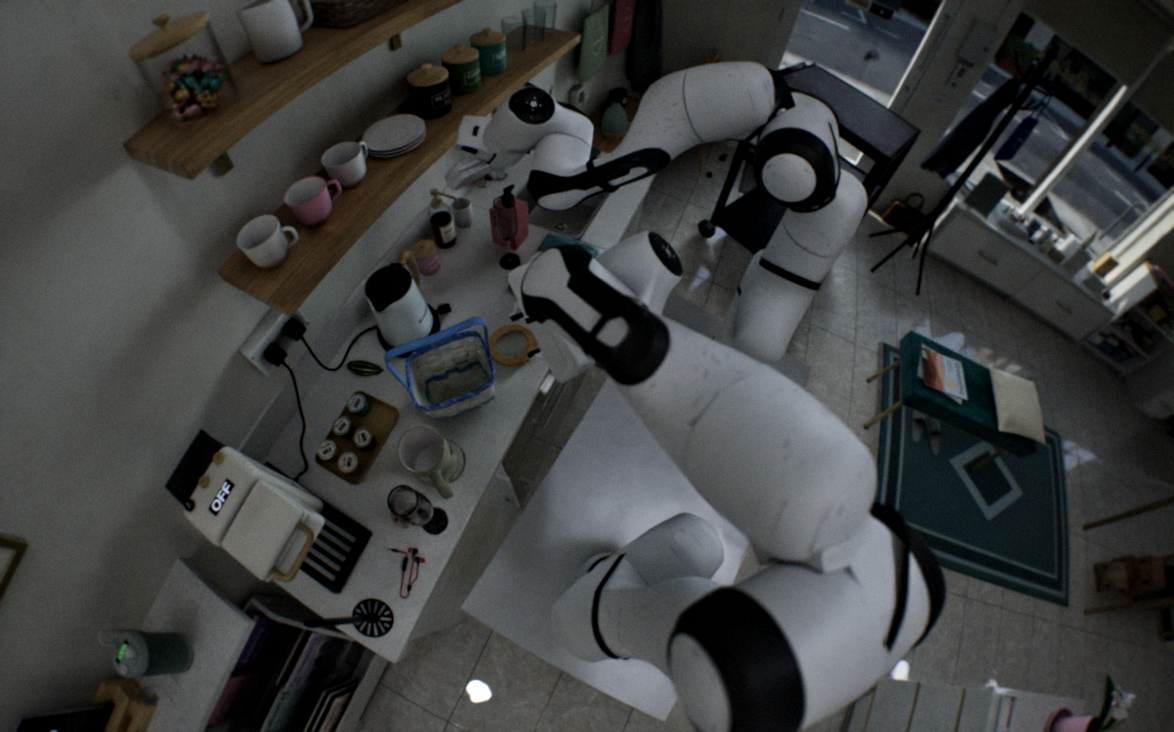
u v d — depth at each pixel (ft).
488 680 4.505
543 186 2.221
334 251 2.122
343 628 2.328
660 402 1.070
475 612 2.552
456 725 4.172
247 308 2.318
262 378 2.634
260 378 2.615
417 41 2.689
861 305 7.936
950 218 7.880
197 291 1.914
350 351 3.345
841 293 8.040
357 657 4.443
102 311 1.381
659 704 2.321
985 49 5.389
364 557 2.582
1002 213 7.510
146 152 1.163
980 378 5.530
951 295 8.433
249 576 2.953
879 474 6.155
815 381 6.962
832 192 1.613
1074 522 5.710
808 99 1.664
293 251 2.092
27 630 1.042
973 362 5.678
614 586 1.550
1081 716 1.977
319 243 2.128
